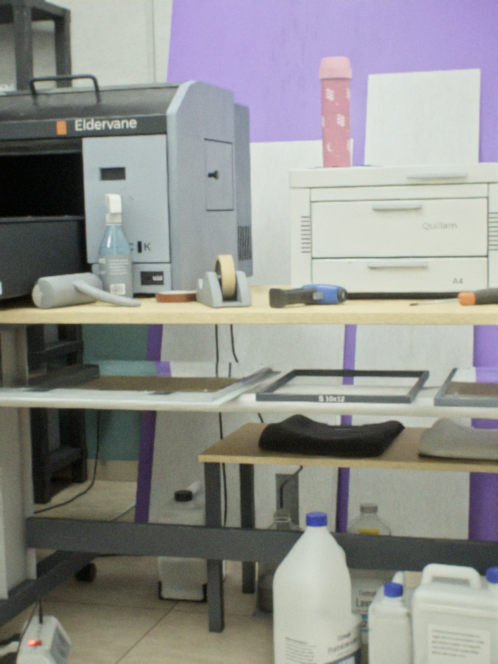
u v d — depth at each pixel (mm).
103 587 3040
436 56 3496
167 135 2560
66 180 3506
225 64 3677
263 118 3608
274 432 2654
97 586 3049
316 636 2292
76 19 4107
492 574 2216
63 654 2542
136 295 2726
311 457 2591
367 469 3282
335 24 3603
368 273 2399
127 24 4058
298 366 3404
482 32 3472
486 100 3430
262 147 3579
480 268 2337
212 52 3697
